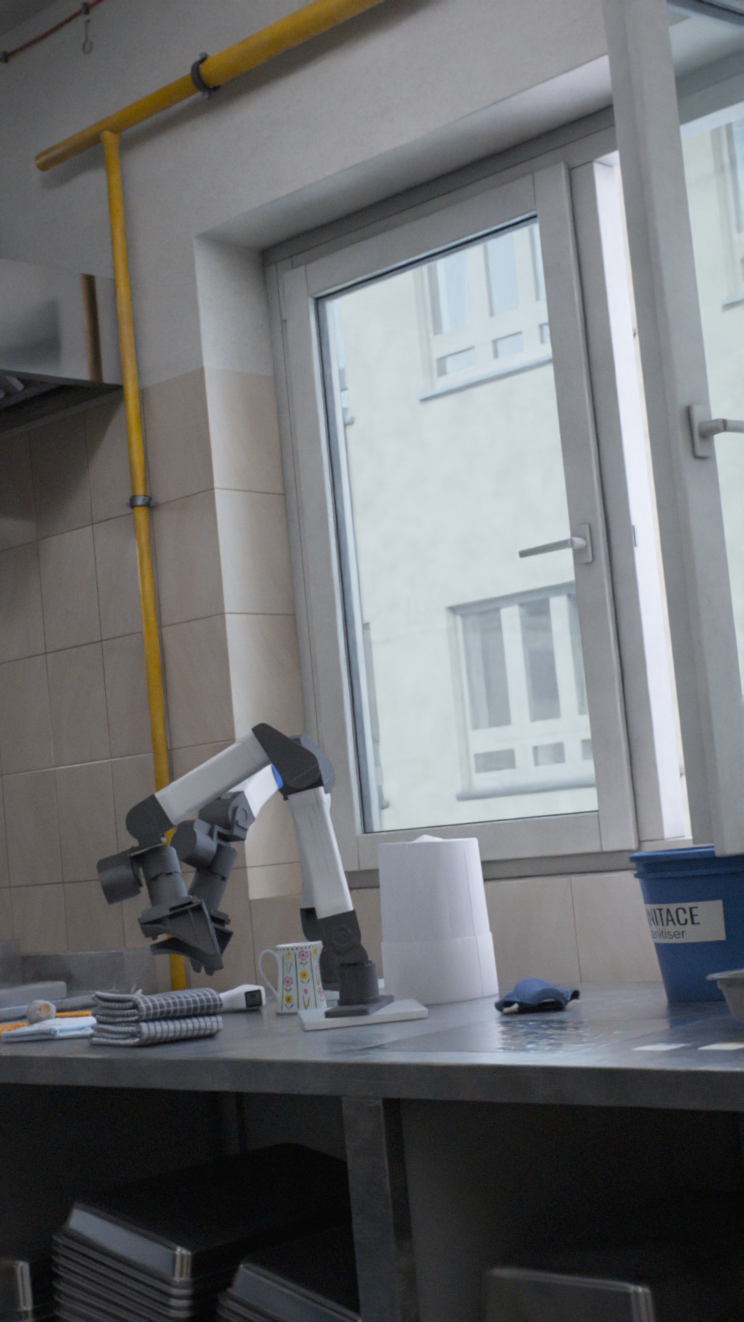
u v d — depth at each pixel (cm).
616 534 352.5
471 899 310.0
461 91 353.7
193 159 407.1
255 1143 374.2
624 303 358.0
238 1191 299.0
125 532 422.0
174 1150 372.3
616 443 352.7
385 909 312.6
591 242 357.0
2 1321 303.8
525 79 342.8
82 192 434.2
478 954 308.6
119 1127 363.5
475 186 377.2
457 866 309.5
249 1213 289.3
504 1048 236.8
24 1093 349.2
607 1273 224.0
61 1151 353.3
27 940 446.8
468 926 308.7
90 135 419.6
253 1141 374.6
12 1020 359.2
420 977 306.4
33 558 445.9
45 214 444.1
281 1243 288.1
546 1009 279.0
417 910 307.9
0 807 454.7
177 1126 373.6
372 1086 236.7
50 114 442.9
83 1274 286.5
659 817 345.4
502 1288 233.3
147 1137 368.0
